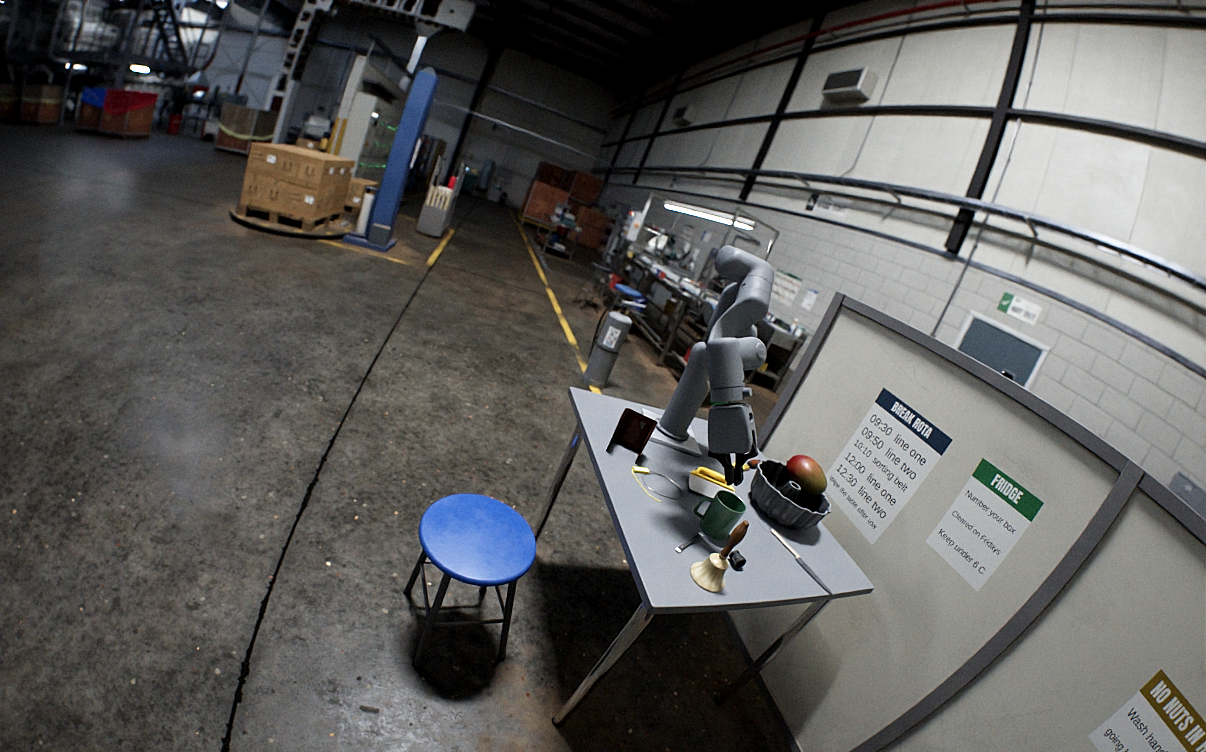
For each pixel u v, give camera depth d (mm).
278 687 766
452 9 9935
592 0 10616
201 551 948
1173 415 1459
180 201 3516
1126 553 456
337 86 14959
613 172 16514
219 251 2827
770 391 5872
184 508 1023
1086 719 386
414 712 900
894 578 1004
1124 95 1629
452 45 15825
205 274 2394
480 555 977
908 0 4157
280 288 2738
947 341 3633
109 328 1415
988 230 3276
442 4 9768
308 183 3772
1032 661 573
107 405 1096
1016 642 629
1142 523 438
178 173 4603
